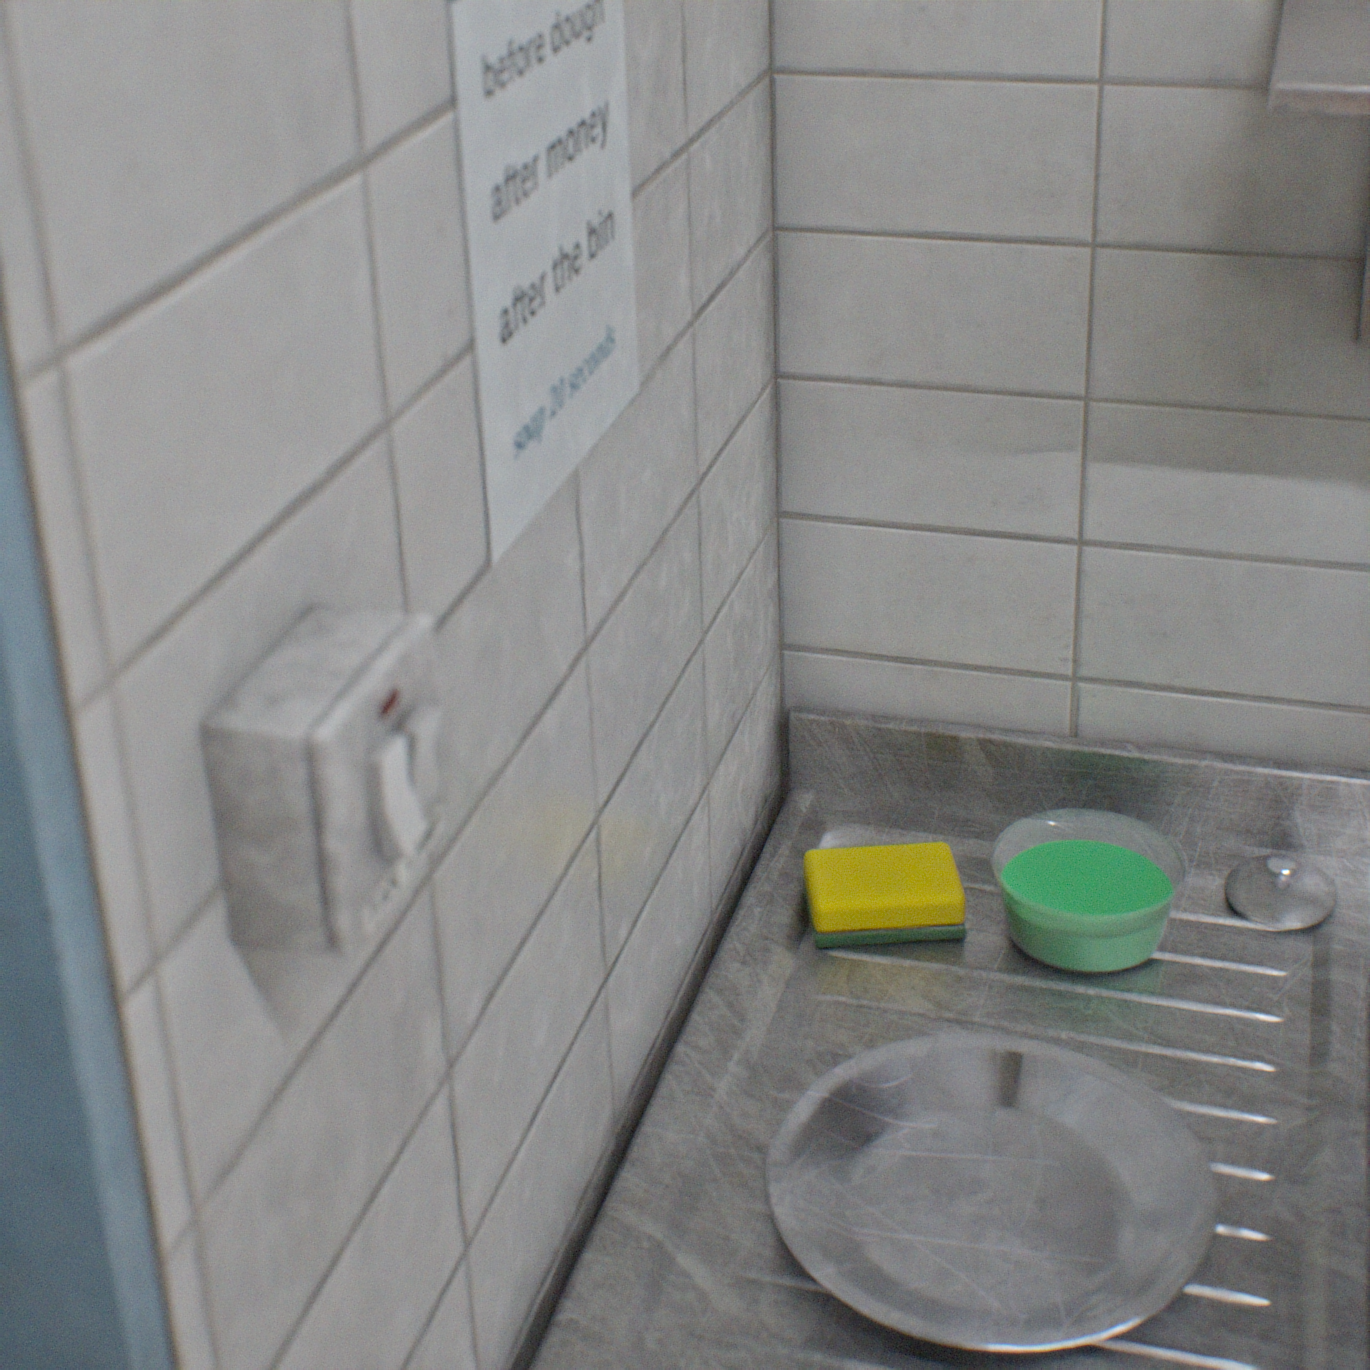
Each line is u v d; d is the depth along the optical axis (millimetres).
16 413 561
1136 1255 1057
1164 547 1344
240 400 675
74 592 591
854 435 1376
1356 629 1329
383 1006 830
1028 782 1419
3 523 558
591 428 1017
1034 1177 1115
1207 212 1254
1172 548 1343
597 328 1013
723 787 1335
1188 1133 1115
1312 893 1330
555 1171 1063
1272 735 1374
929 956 1306
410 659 710
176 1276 682
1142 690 1388
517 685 949
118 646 616
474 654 894
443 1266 919
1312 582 1325
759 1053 1227
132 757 629
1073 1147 1135
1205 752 1392
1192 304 1278
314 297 720
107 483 603
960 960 1301
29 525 574
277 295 694
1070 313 1302
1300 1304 1040
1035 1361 1013
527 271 914
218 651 675
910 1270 1058
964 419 1350
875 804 1454
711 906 1330
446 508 850
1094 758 1397
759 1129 1168
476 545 886
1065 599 1378
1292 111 981
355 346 755
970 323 1324
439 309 827
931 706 1438
